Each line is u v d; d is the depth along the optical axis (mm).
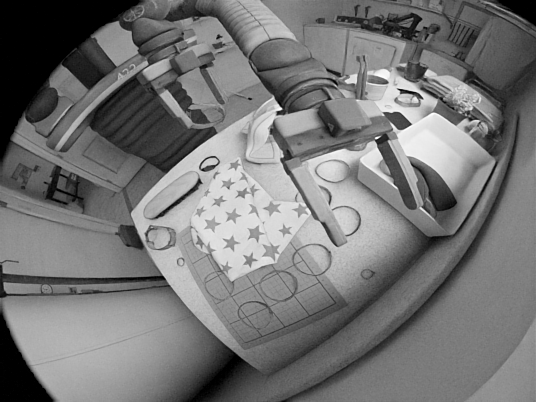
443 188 297
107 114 163
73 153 462
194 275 294
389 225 315
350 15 726
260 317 281
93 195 1348
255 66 118
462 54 638
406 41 669
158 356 232
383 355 174
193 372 298
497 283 127
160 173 1351
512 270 118
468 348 95
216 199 292
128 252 896
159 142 382
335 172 335
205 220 275
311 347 272
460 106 262
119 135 253
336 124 122
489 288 132
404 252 305
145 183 1334
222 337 273
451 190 327
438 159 343
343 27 763
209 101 1454
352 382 155
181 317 412
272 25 72
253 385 297
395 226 315
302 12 603
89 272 461
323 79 119
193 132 442
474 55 374
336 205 322
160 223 317
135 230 1053
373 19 580
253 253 273
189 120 200
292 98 130
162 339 284
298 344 274
